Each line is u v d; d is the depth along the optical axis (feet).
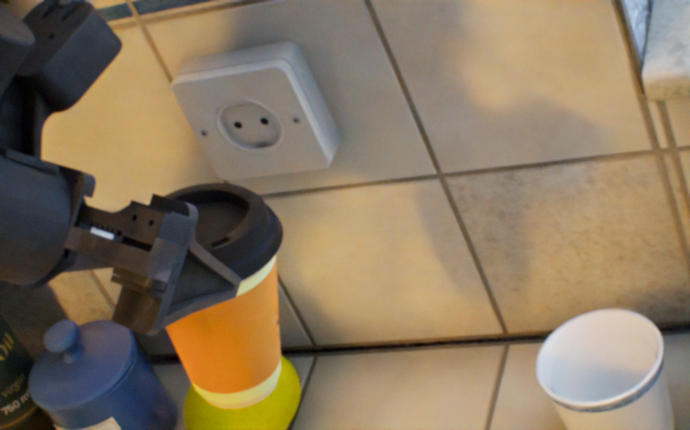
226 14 2.758
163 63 2.900
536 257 3.011
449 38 2.656
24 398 3.461
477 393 3.128
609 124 2.700
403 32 2.675
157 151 3.086
